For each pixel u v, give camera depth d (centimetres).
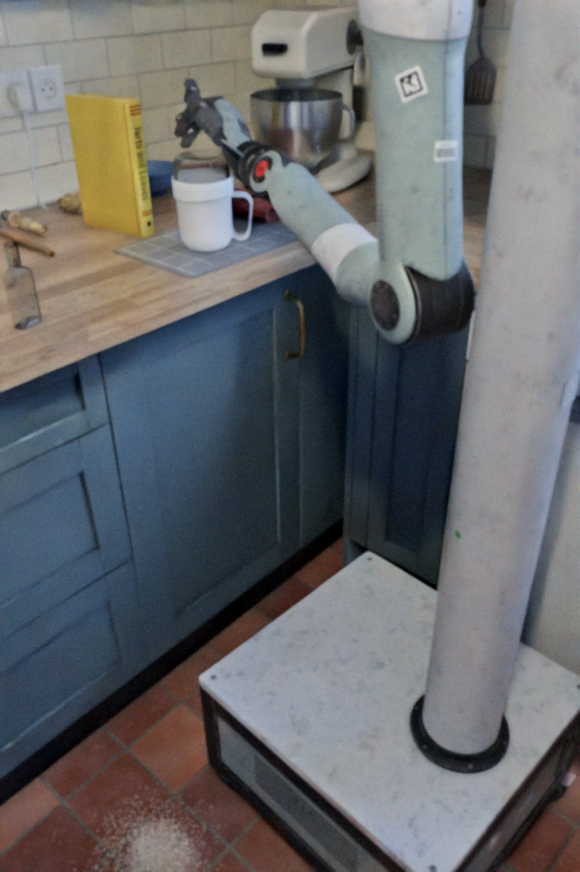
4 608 116.7
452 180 78.8
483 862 115.7
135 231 139.4
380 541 174.5
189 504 142.9
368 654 132.5
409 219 79.6
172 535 142.4
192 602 154.9
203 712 133.0
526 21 63.9
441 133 76.2
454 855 102.6
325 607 142.2
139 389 121.6
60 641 129.8
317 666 130.4
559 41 62.3
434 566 165.7
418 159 76.9
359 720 121.0
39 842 135.5
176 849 133.8
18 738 129.6
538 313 74.6
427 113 75.0
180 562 147.2
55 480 115.3
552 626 148.1
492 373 80.3
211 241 128.8
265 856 132.9
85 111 132.7
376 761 114.8
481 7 157.8
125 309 110.6
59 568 123.5
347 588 146.4
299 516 173.1
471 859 106.8
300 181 104.6
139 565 137.1
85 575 127.5
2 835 136.7
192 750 150.9
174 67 171.6
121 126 129.5
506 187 71.1
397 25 71.6
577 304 74.5
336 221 98.1
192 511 144.3
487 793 110.2
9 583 116.7
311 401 160.0
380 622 138.8
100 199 140.8
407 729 119.5
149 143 173.9
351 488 173.9
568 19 61.2
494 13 163.5
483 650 101.0
